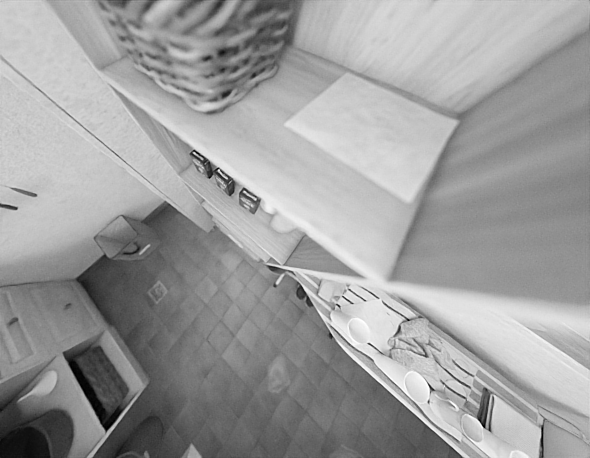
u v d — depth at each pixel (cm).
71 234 110.6
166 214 173.3
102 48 25.0
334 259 23.7
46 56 23.3
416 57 20.7
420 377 46.6
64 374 85.9
